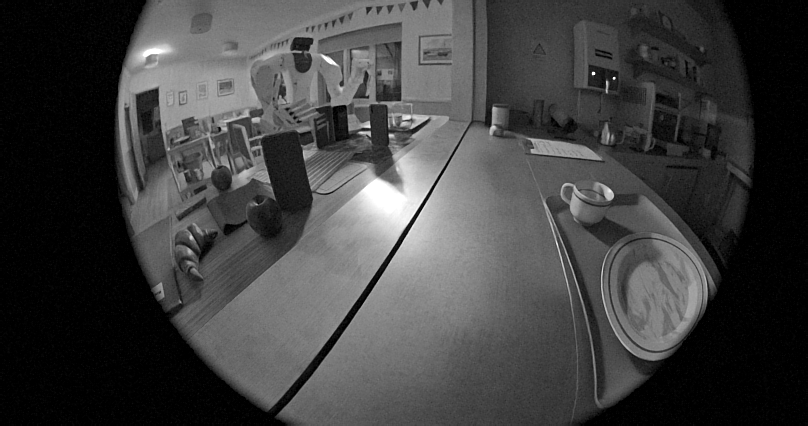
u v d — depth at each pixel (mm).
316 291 164
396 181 466
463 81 1161
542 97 1280
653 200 279
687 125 709
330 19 2828
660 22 594
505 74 1315
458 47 1113
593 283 154
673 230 150
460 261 239
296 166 310
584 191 312
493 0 1182
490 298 176
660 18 580
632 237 182
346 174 487
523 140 816
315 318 127
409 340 126
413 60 2662
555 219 296
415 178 484
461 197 404
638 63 866
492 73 1339
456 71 1156
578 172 493
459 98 1194
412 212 350
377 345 115
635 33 833
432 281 206
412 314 158
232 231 205
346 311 148
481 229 304
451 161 597
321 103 3414
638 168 639
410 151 676
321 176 458
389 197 396
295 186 312
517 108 1353
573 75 1167
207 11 935
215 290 84
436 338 129
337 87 1195
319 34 2963
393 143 765
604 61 896
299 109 495
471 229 305
